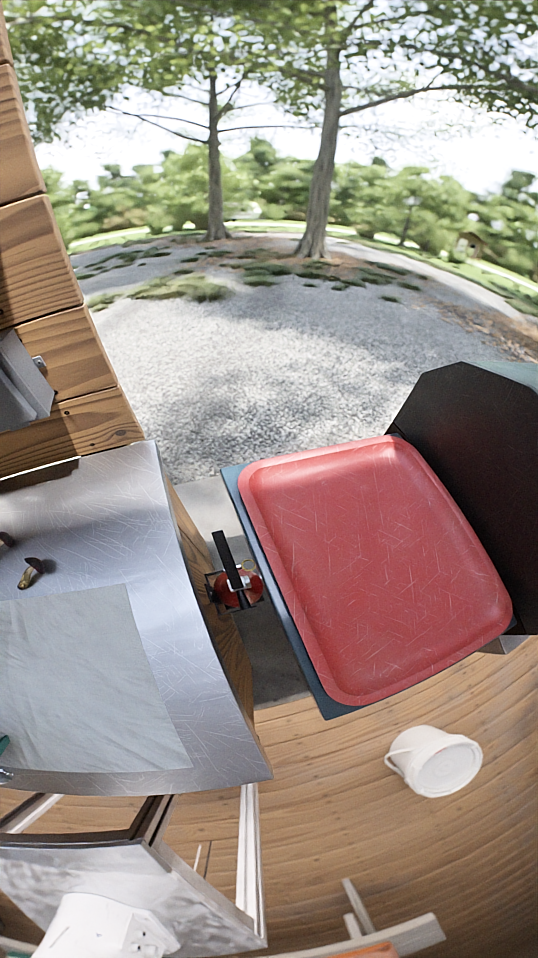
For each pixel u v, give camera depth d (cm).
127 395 185.0
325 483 41.7
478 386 29.1
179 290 301.4
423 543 36.1
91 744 19.8
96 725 21.7
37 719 20.8
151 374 199.3
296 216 2767.6
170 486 62.5
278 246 637.2
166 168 2050.2
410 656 27.3
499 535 32.1
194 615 31.4
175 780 17.9
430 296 378.1
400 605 31.3
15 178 7.6
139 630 29.9
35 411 27.2
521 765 48.5
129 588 32.9
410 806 47.4
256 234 935.3
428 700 81.5
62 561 34.4
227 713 24.1
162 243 784.3
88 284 405.9
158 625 30.4
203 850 36.0
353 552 35.7
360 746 71.5
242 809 36.1
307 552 35.8
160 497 40.5
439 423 38.6
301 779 63.0
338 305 294.5
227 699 25.2
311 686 26.2
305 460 42.5
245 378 193.9
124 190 2418.3
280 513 38.9
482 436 31.4
